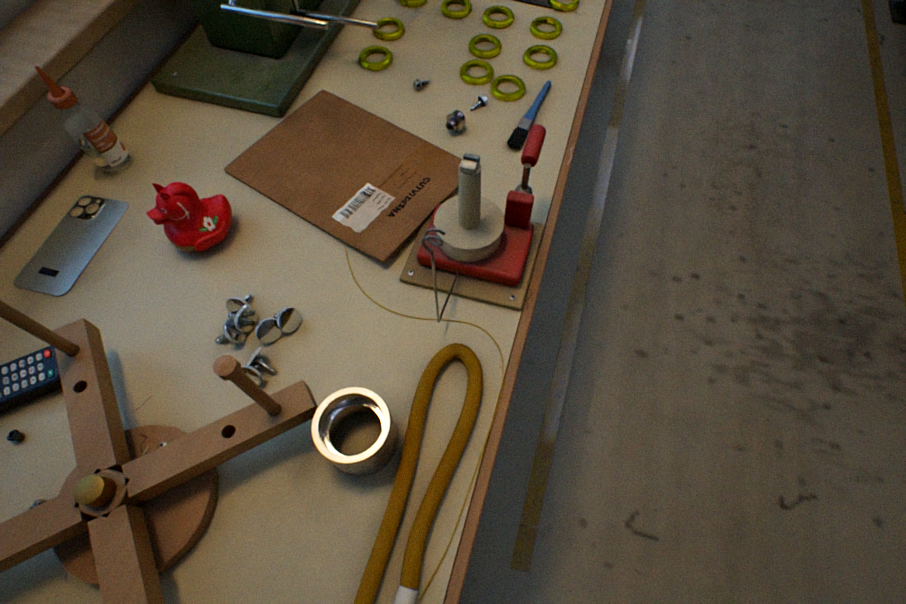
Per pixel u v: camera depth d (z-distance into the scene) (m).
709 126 2.018
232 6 0.608
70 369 0.489
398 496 0.476
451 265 0.589
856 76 2.161
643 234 1.764
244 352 0.565
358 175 0.683
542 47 0.809
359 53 0.816
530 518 1.324
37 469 0.505
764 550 1.286
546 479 1.370
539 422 1.446
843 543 1.294
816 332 1.580
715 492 1.354
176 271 0.617
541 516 1.326
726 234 1.763
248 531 0.477
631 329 1.587
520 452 1.406
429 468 0.504
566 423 1.444
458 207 0.551
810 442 1.417
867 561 1.274
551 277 1.680
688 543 1.295
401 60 0.808
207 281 0.610
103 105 0.741
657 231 1.770
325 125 0.730
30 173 0.665
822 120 2.033
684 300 1.637
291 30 0.777
